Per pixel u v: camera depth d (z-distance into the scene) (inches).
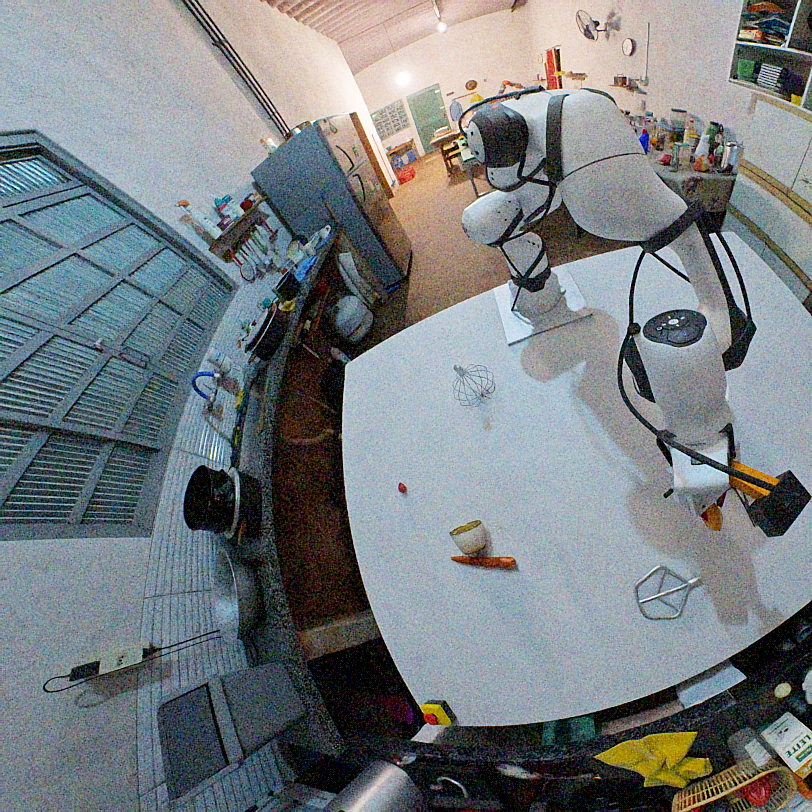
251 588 10.67
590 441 26.81
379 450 26.27
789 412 27.83
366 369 30.39
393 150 135.14
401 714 26.24
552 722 35.24
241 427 21.73
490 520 24.00
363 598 44.43
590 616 20.96
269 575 13.78
